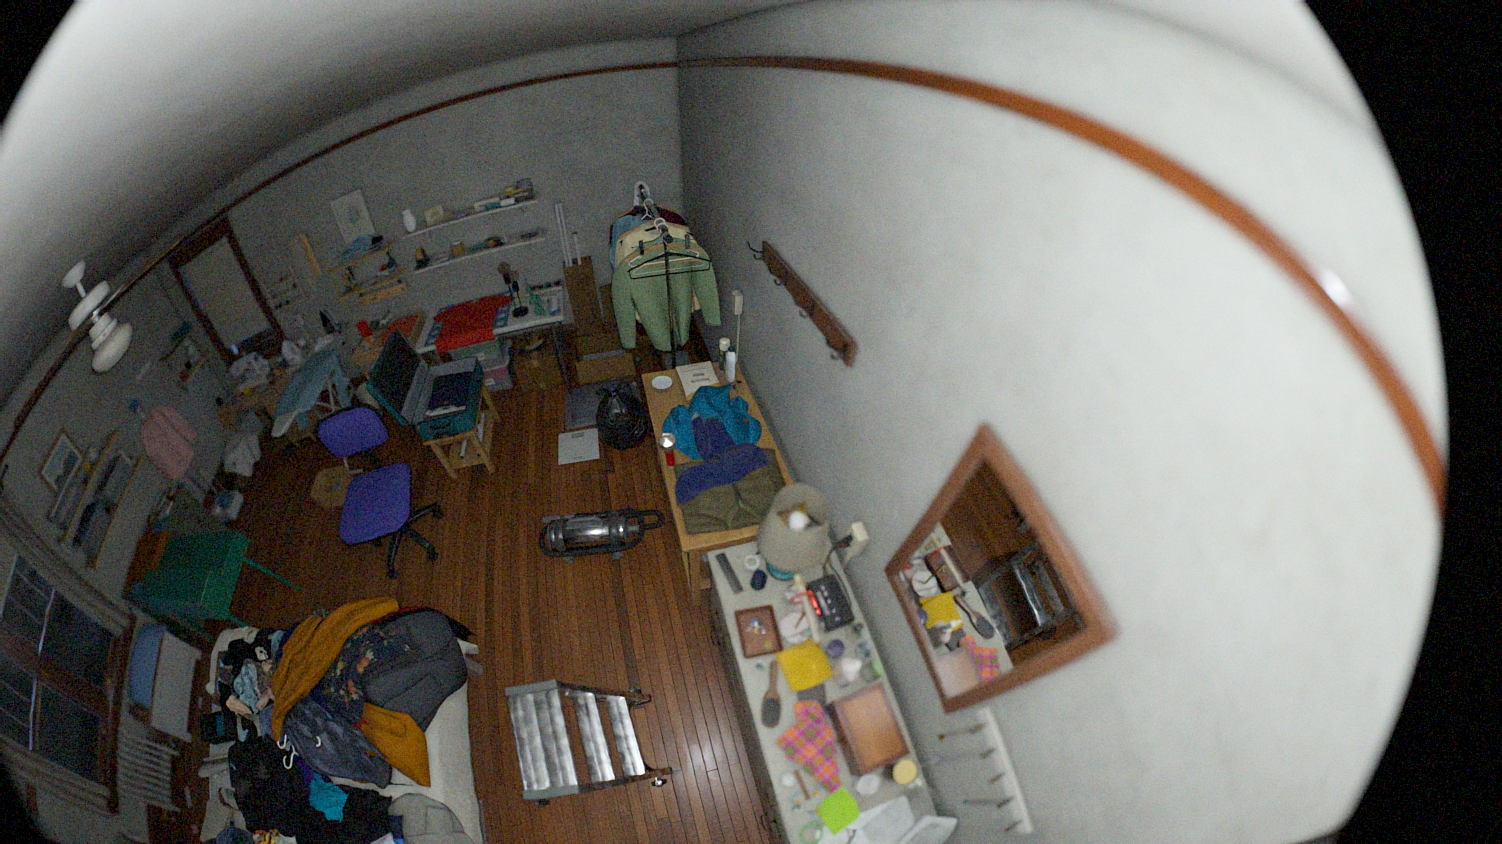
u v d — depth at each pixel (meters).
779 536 1.279
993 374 0.720
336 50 0.473
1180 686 0.296
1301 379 0.130
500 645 2.173
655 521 2.715
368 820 0.956
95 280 0.698
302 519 2.707
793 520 1.315
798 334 1.649
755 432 2.046
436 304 3.261
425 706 1.327
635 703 1.927
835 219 1.162
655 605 2.347
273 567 2.390
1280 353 0.157
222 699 1.078
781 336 1.832
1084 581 0.516
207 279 2.143
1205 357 0.278
